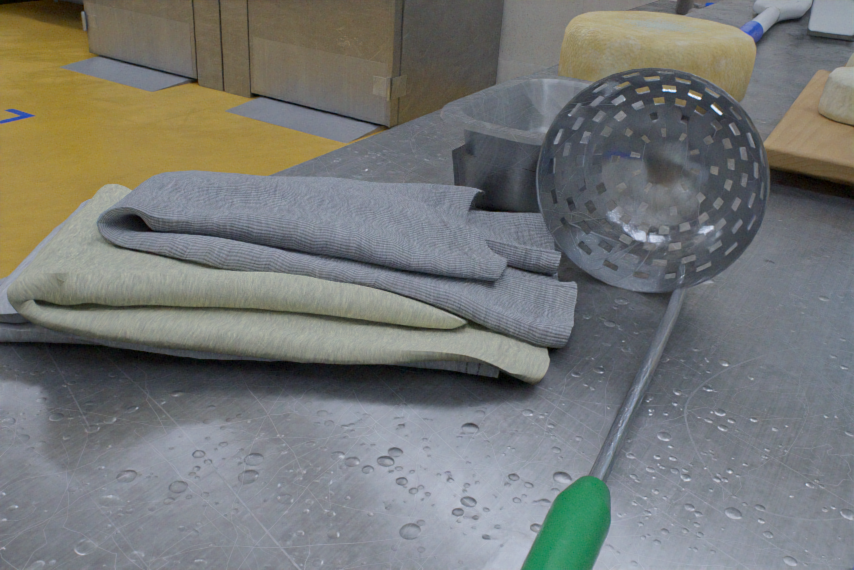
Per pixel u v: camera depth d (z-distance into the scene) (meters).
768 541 0.305
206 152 3.284
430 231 0.467
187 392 0.364
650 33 0.846
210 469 0.321
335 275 0.404
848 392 0.398
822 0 1.264
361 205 0.476
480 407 0.368
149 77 4.203
